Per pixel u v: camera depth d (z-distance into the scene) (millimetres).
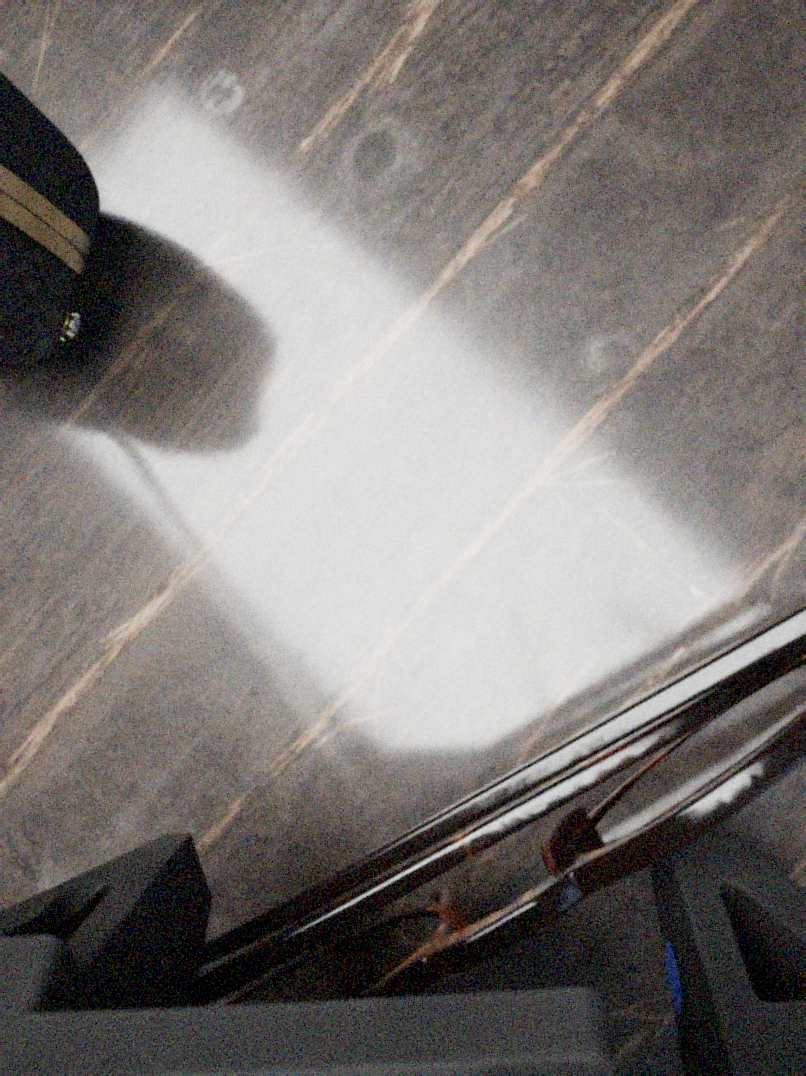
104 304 191
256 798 177
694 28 171
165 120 191
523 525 171
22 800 186
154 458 186
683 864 127
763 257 166
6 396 194
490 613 171
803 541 161
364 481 177
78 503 189
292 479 180
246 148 187
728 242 167
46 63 198
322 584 177
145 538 185
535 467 171
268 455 181
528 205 175
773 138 167
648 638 165
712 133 169
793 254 165
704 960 114
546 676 168
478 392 174
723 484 165
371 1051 83
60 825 184
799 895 120
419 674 173
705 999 113
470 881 168
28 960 95
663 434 167
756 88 168
